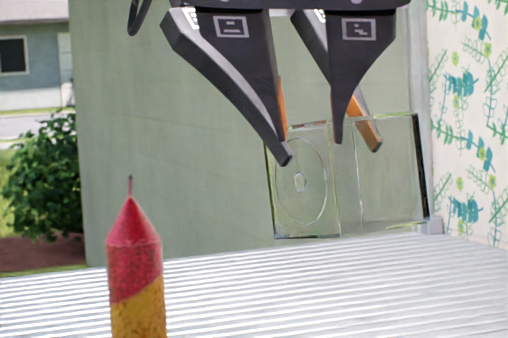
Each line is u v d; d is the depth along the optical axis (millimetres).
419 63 1832
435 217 1825
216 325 1288
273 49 662
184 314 1354
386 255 1665
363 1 593
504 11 1604
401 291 1412
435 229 1823
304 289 1459
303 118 2906
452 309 1300
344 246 1769
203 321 1312
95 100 5911
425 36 1824
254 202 3374
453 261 1589
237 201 3545
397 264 1591
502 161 1643
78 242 7538
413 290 1414
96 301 1458
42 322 1355
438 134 1819
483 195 1702
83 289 1541
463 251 1661
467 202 1749
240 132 3452
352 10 610
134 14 1022
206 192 3899
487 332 1197
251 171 3377
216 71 791
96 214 6188
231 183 3593
